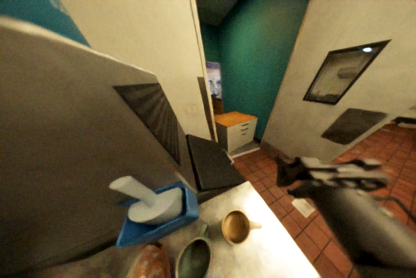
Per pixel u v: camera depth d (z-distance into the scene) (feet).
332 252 2.484
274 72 4.119
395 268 0.208
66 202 0.495
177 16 1.481
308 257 2.403
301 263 0.888
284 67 3.694
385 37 1.690
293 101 3.463
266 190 3.891
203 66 2.021
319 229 2.874
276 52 3.761
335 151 2.890
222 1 4.527
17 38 0.201
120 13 1.271
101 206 0.621
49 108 0.277
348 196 0.301
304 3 2.657
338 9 2.003
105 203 0.619
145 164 0.554
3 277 0.680
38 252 0.647
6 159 0.306
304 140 3.607
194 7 1.484
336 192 0.320
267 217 1.188
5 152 0.296
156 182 0.702
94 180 0.482
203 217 1.175
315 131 3.176
